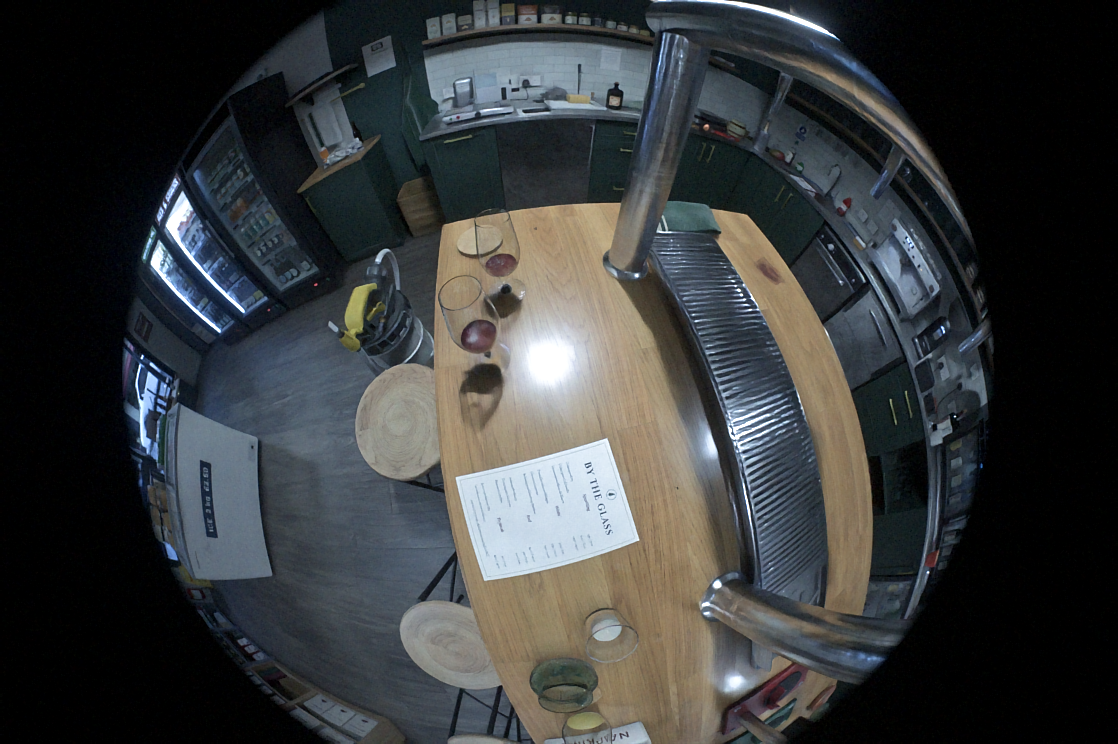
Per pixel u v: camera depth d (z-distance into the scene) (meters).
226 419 1.139
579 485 0.326
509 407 0.365
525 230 0.506
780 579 0.233
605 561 0.288
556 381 0.381
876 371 0.798
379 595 0.888
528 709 0.171
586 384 0.381
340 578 0.883
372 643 0.723
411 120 1.076
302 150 0.794
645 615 0.253
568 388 0.378
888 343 0.680
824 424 0.357
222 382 1.273
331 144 0.938
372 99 0.827
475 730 0.468
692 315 0.404
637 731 0.118
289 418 1.231
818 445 0.341
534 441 0.348
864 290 0.796
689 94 0.155
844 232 0.828
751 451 0.317
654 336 0.414
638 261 0.425
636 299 0.442
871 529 0.244
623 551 0.293
